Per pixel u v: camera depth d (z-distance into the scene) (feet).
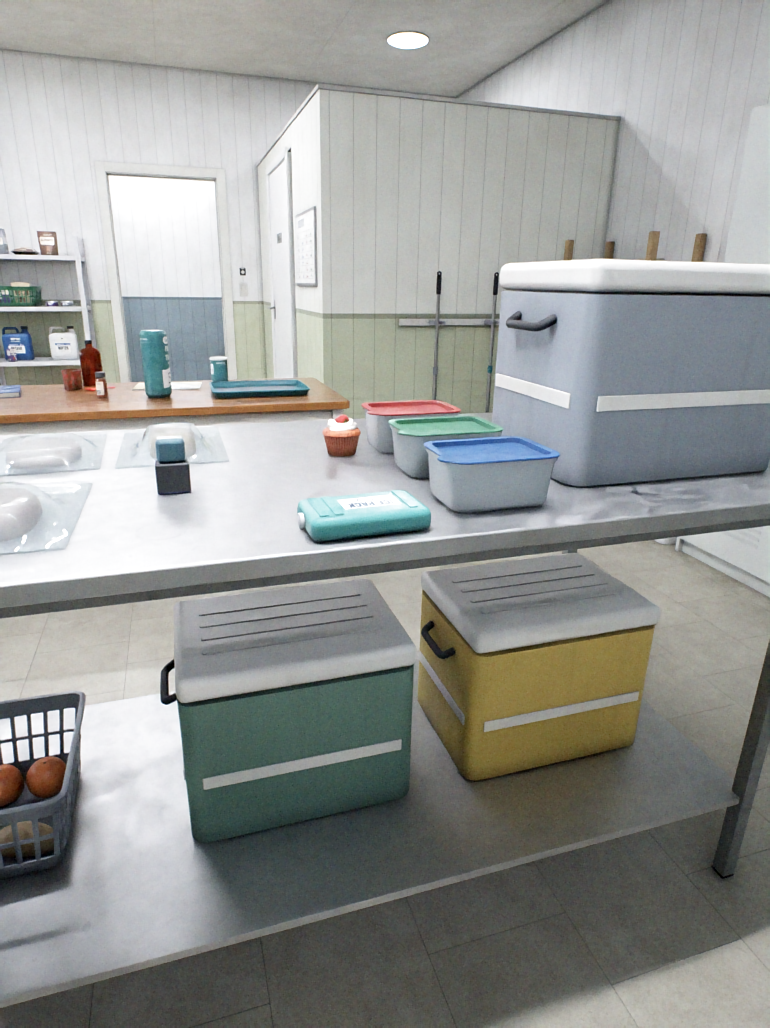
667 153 11.826
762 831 4.996
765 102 9.840
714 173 10.865
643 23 12.103
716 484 3.635
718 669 7.124
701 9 10.814
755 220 8.340
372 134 11.658
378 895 3.627
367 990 3.827
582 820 4.160
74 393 9.318
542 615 4.318
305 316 14.008
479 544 2.879
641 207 12.592
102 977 3.207
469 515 3.082
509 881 4.545
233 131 18.338
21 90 16.597
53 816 3.589
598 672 4.474
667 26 11.553
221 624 4.129
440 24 14.269
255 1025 3.636
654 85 11.980
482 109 12.091
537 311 3.654
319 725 3.901
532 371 3.762
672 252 11.926
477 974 3.926
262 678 3.673
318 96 11.252
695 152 11.209
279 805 4.008
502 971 3.945
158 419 8.485
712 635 7.822
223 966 3.948
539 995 3.814
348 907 3.570
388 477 3.667
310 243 12.669
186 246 23.168
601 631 4.360
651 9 11.881
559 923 4.249
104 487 3.411
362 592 4.600
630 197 12.862
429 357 13.376
